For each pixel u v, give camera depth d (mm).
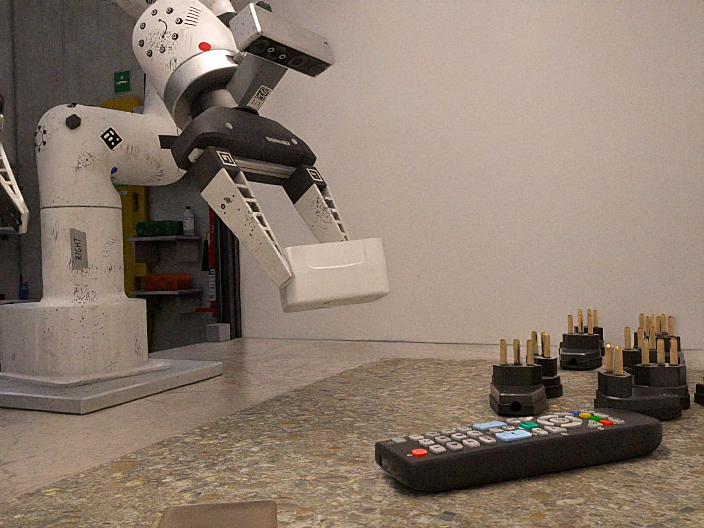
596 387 615
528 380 541
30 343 652
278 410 562
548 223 898
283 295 472
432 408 552
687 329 830
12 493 379
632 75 851
